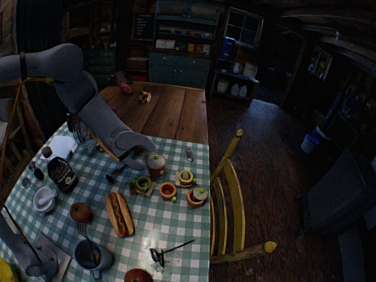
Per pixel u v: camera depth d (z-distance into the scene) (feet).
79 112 0.792
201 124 2.759
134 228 1.214
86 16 6.981
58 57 0.473
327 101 9.427
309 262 2.311
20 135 2.610
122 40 7.566
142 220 1.298
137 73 10.604
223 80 9.696
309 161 6.101
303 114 10.063
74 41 8.105
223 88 9.329
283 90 16.647
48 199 1.012
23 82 0.406
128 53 9.237
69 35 5.763
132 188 1.561
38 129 3.239
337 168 2.614
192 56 7.761
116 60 7.891
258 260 2.696
